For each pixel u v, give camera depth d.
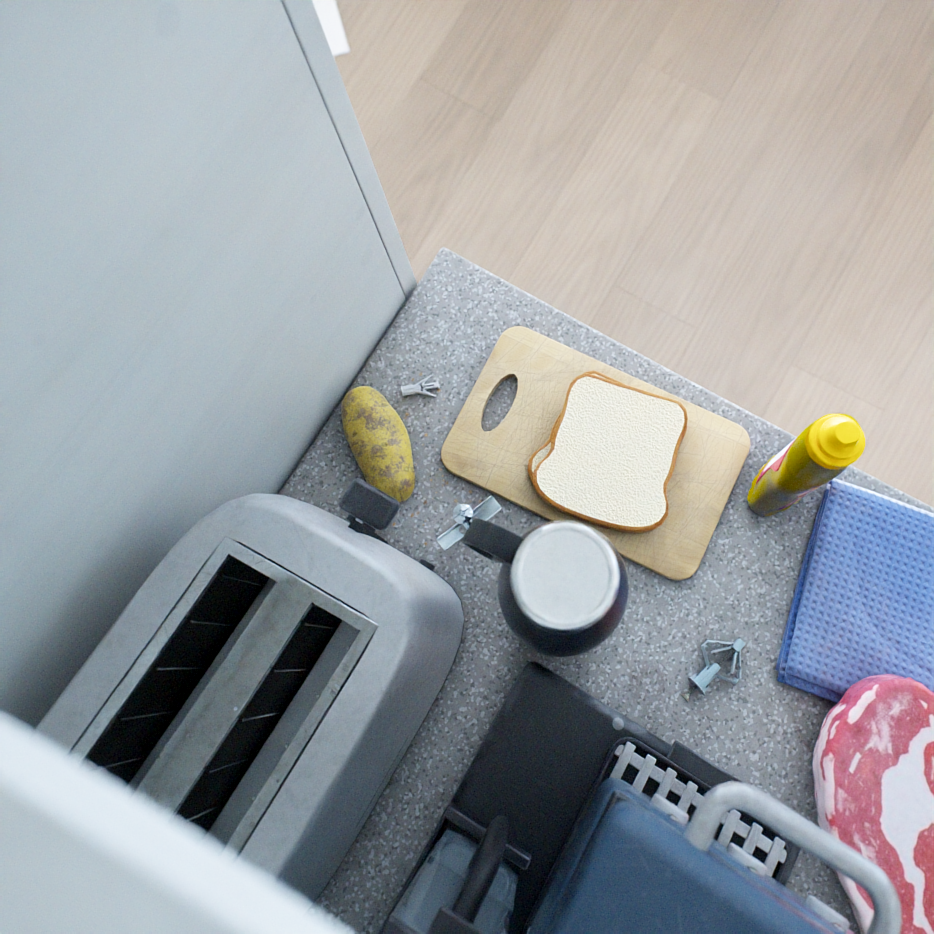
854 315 1.716
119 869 0.125
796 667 0.657
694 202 1.775
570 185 1.785
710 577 0.688
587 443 0.677
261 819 0.508
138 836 0.131
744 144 1.806
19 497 0.434
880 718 0.615
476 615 0.680
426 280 0.750
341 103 0.514
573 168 1.794
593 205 1.774
